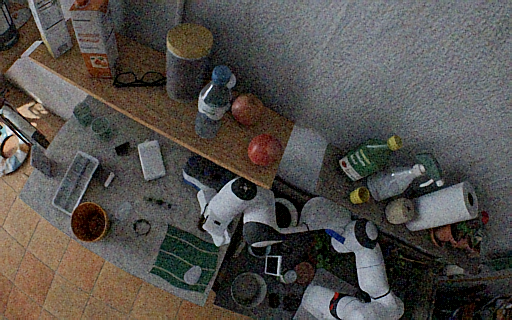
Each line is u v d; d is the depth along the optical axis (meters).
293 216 1.048
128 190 0.861
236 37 0.502
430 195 0.630
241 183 0.621
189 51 0.422
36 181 0.709
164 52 0.613
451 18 0.288
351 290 1.084
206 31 0.456
